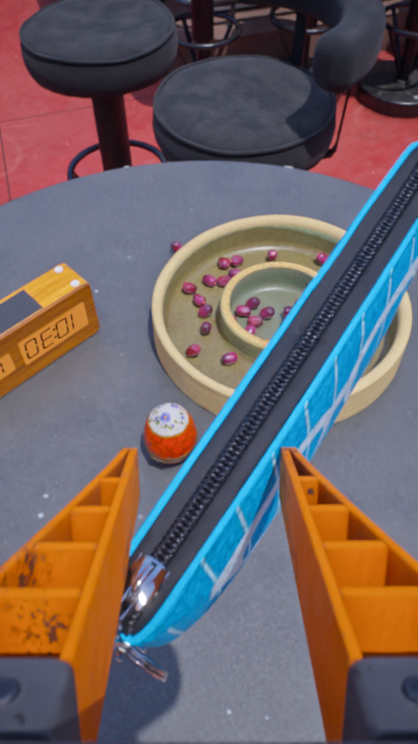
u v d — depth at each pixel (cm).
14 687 7.9
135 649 18.2
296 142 123.8
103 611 10.9
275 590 47.1
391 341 60.0
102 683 10.8
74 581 11.7
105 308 64.9
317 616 10.9
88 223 73.2
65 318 58.0
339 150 253.8
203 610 19.0
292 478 14.4
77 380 59.4
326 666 10.1
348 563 11.5
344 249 18.9
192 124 127.3
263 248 69.1
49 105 278.8
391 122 265.7
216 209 74.4
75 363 60.6
